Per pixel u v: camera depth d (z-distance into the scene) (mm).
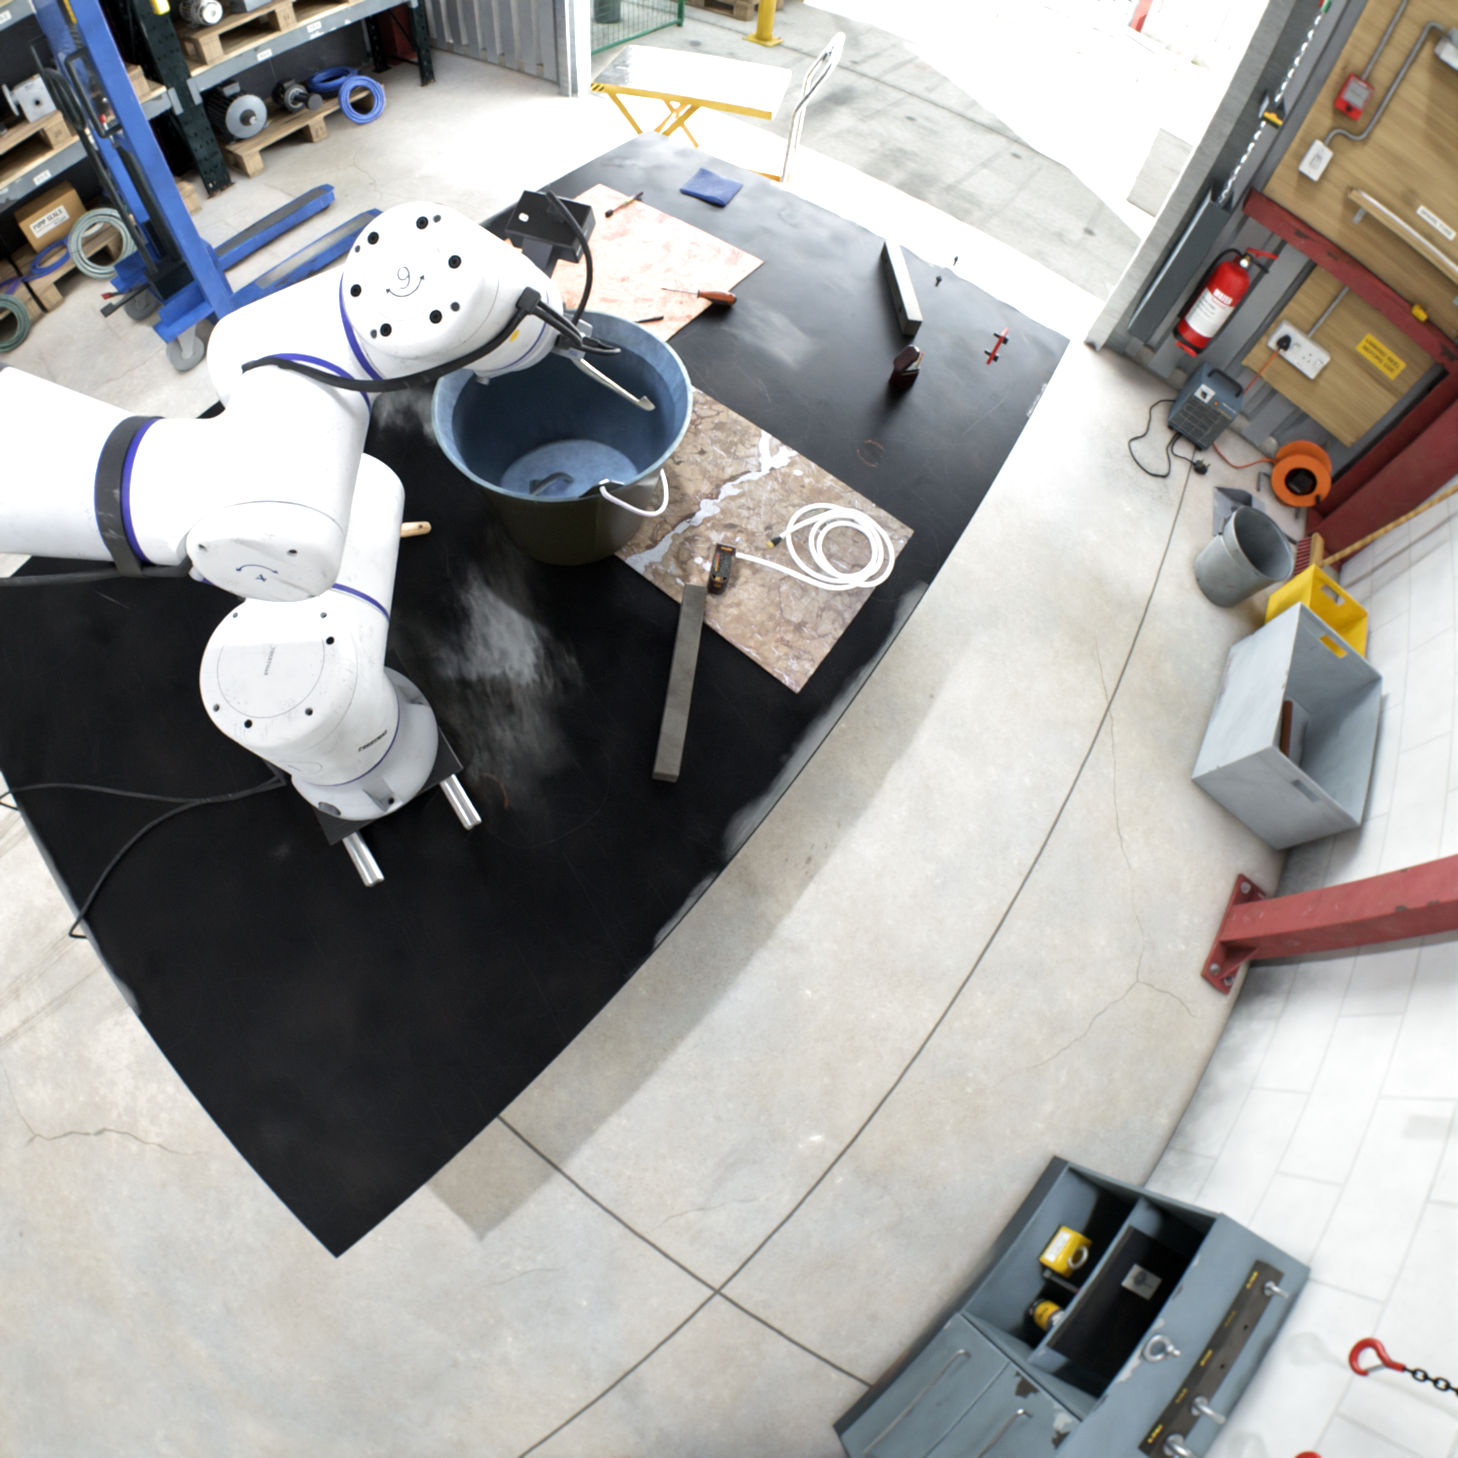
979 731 1730
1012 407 1150
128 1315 937
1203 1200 847
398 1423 856
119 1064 1308
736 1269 1083
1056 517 2075
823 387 1175
